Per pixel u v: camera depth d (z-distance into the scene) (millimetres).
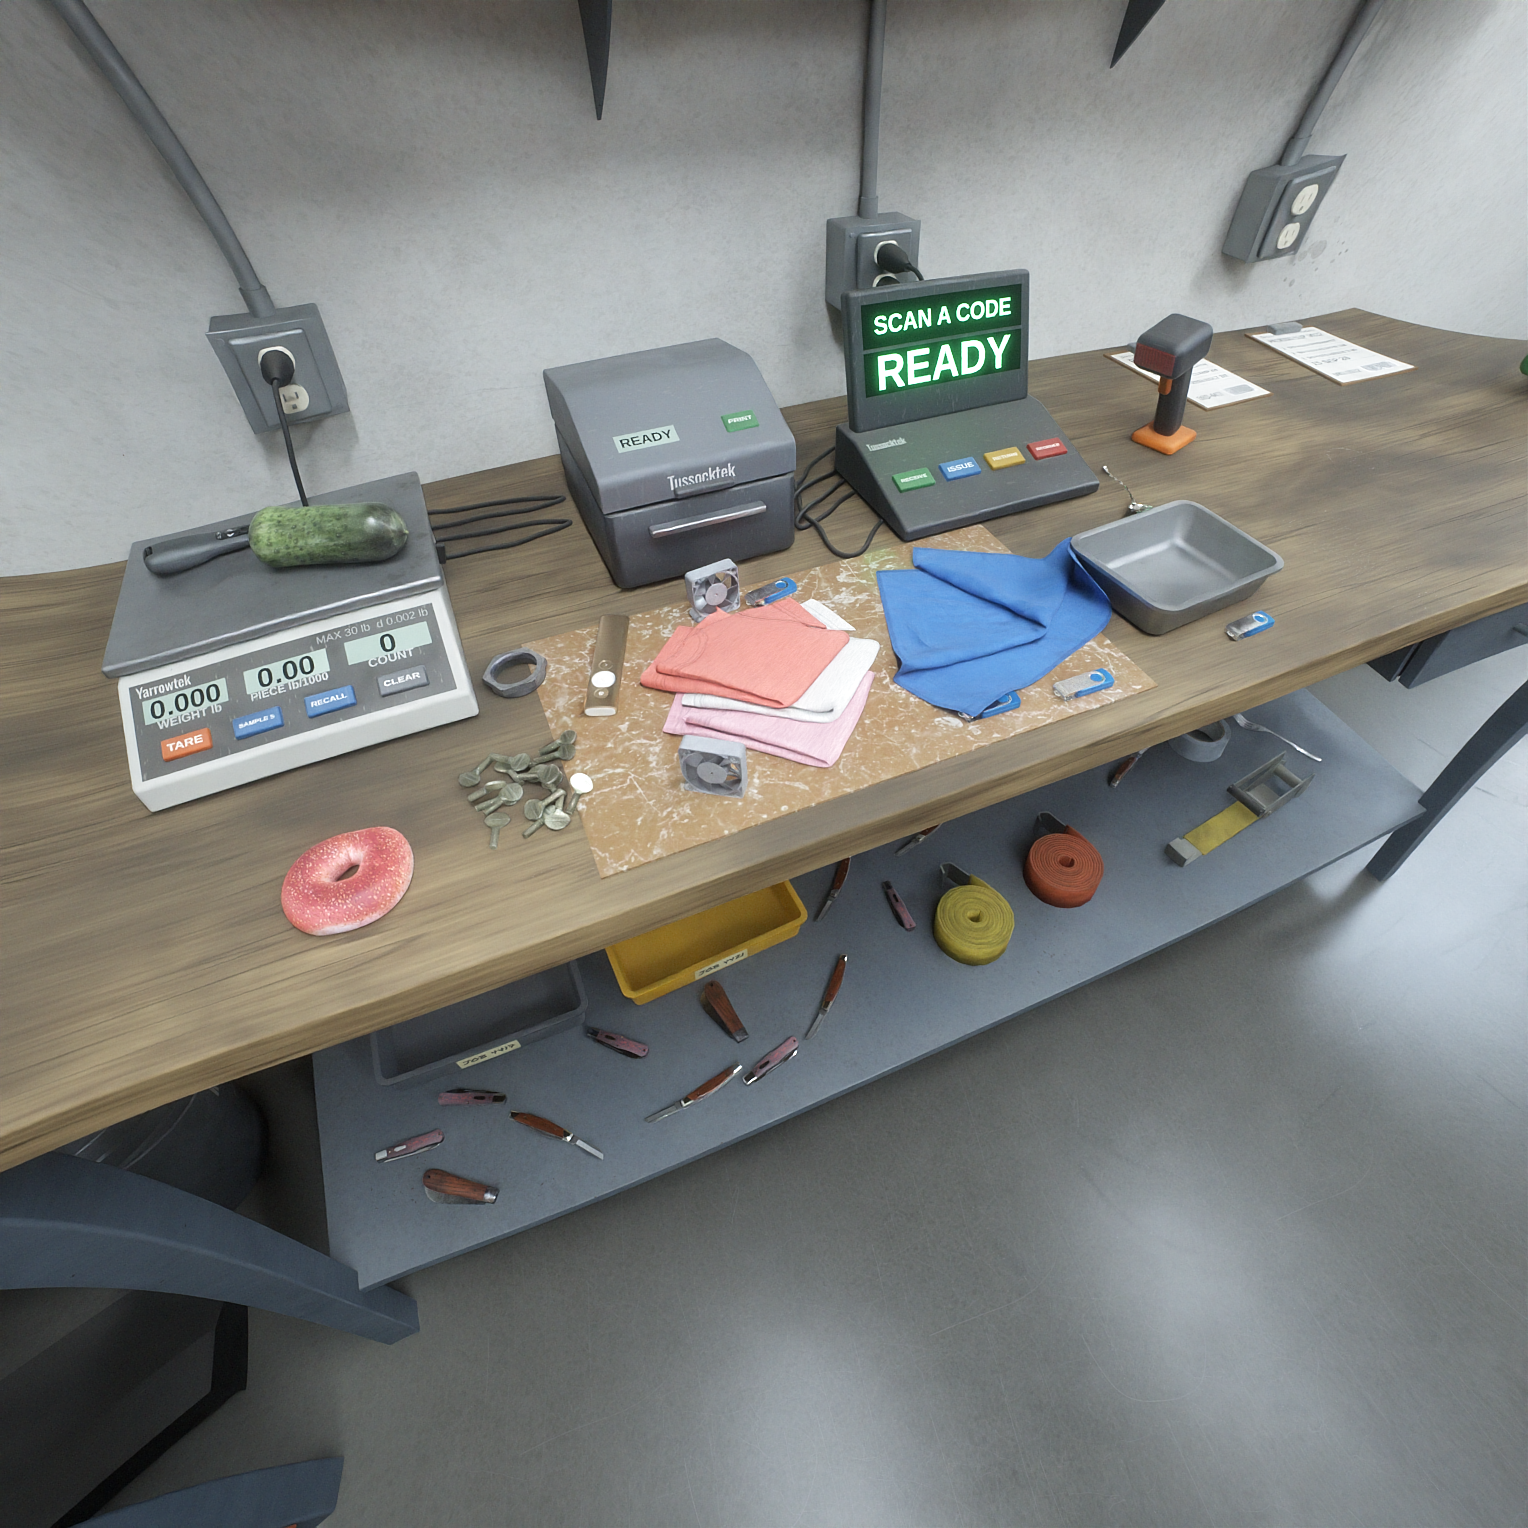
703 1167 1336
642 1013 1284
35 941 579
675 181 897
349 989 553
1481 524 937
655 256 947
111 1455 1070
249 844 637
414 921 589
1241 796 1488
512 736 714
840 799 662
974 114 968
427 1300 1195
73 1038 528
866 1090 1418
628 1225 1276
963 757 691
